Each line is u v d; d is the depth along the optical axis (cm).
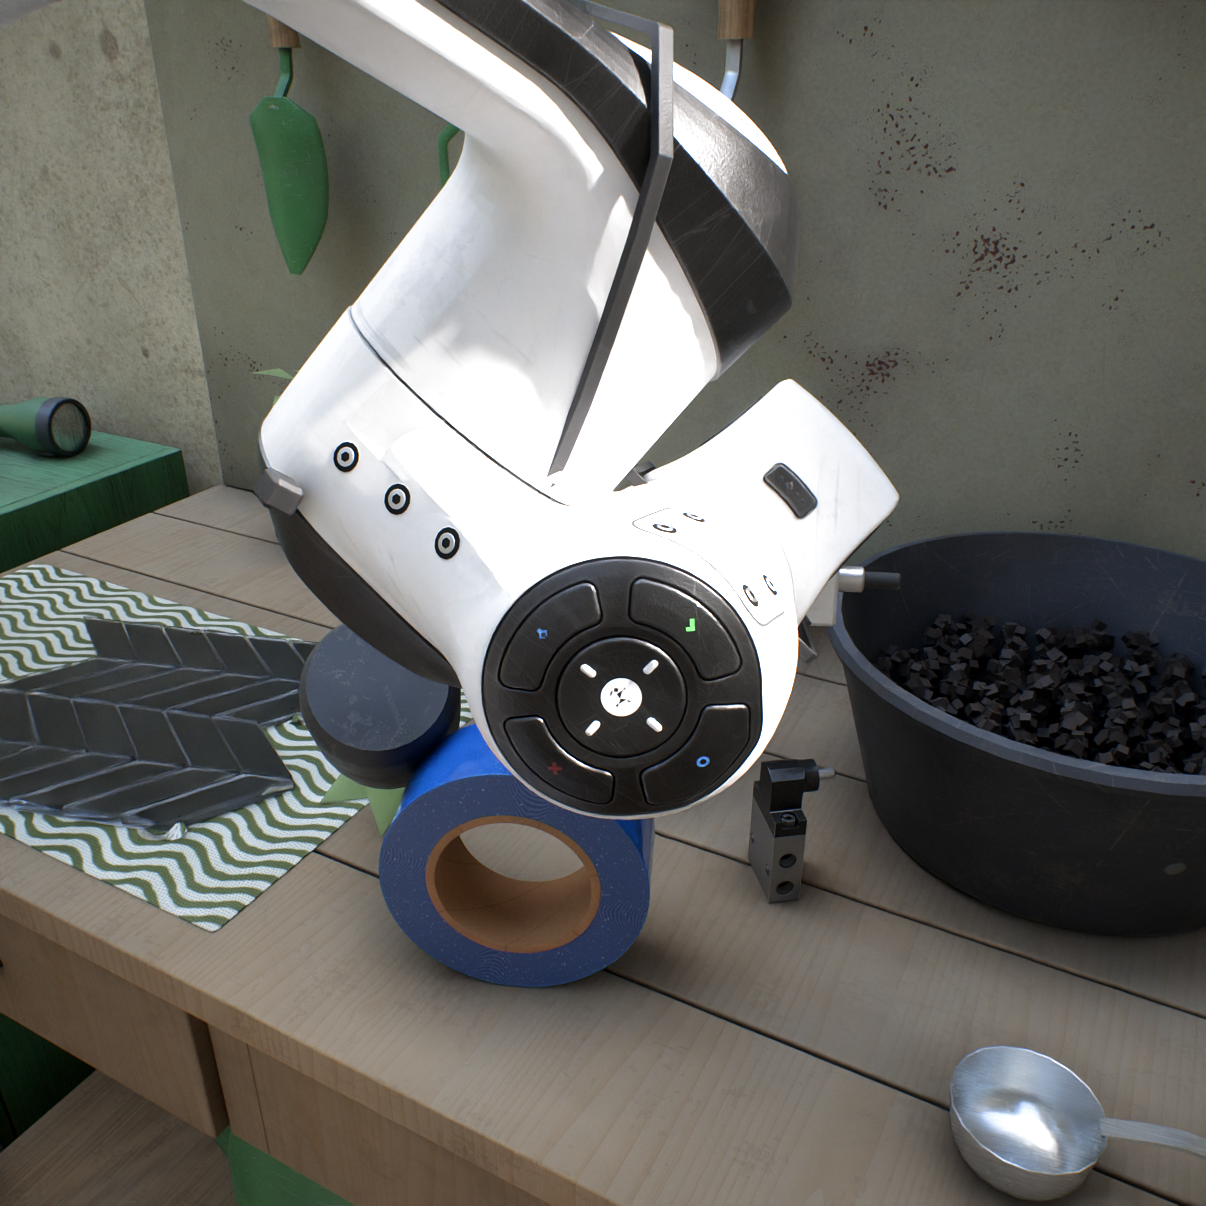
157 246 116.5
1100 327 71.9
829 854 64.0
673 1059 50.8
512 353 28.3
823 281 79.7
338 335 30.7
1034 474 77.8
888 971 55.7
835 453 39.3
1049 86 68.0
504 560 26.7
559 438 29.5
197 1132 115.1
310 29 22.4
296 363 108.5
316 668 52.7
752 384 85.6
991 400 77.2
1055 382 74.6
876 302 78.4
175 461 123.3
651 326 28.5
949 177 72.8
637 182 26.6
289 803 68.6
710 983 55.0
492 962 54.3
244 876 62.4
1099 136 67.7
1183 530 74.4
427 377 28.8
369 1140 55.6
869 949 57.1
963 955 56.6
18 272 129.5
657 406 30.5
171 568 101.3
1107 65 66.1
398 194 94.7
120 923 59.2
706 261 27.8
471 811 50.2
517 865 63.3
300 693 53.0
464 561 27.4
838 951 57.0
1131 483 74.8
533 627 25.8
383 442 29.2
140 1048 62.6
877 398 81.1
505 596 26.3
